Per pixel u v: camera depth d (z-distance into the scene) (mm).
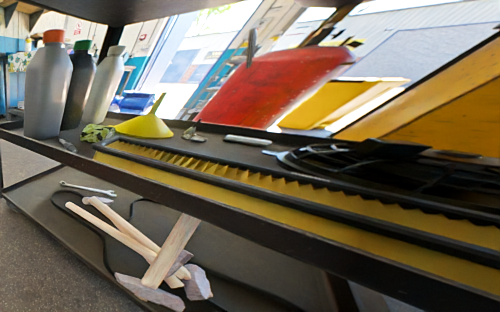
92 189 661
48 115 353
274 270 385
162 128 404
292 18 2014
